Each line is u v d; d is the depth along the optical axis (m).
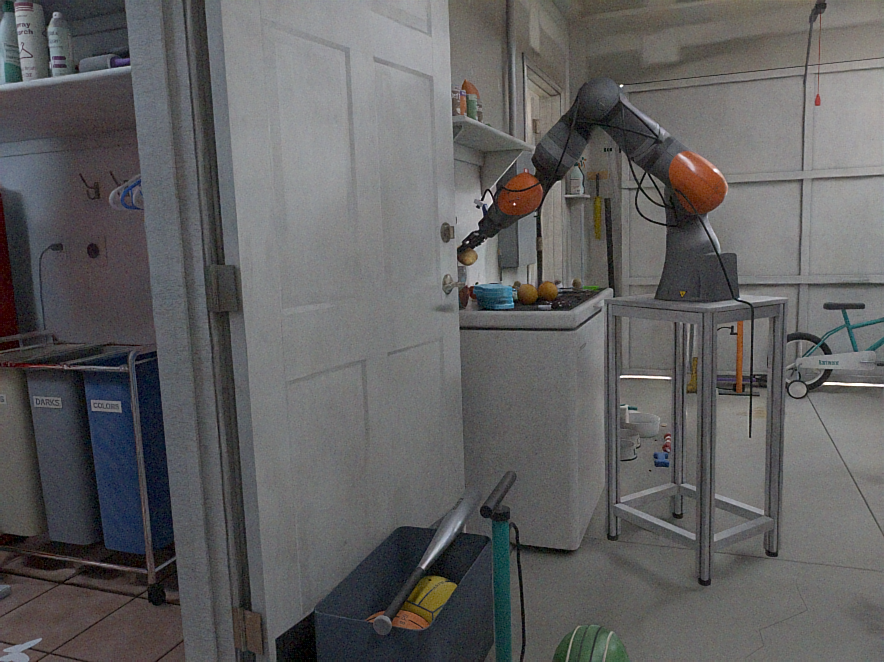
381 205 1.910
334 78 1.712
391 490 1.989
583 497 2.512
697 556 2.220
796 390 4.490
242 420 1.524
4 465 2.391
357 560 1.863
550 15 4.606
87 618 2.156
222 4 1.401
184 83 1.452
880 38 4.523
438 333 2.187
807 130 4.696
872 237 4.676
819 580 2.224
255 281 1.505
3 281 2.642
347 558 1.824
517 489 2.460
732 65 4.837
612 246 5.087
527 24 4.049
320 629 1.567
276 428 1.576
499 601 1.557
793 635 1.934
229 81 1.423
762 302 2.216
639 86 5.015
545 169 2.333
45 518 2.433
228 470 1.570
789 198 4.814
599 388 2.838
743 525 2.319
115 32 2.513
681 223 2.333
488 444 2.474
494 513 1.528
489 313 2.409
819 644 1.889
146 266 2.609
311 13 1.629
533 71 4.192
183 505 1.608
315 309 1.678
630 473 3.251
